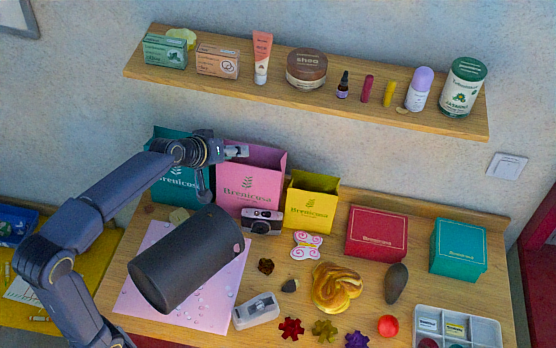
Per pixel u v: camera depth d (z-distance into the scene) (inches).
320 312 56.93
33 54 59.92
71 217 34.42
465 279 60.46
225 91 47.86
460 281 60.68
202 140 43.83
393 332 54.50
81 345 39.95
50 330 70.11
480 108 48.51
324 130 59.90
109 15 54.29
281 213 61.12
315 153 62.72
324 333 54.37
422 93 45.93
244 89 47.94
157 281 51.13
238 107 59.83
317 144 61.63
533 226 62.36
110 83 60.85
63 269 33.28
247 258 60.63
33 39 58.39
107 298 56.28
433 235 62.57
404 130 57.79
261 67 47.16
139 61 49.44
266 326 55.47
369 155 61.36
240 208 62.55
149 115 63.32
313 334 55.03
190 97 60.10
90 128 66.86
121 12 53.76
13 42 59.23
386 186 64.47
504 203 62.86
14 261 32.77
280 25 51.41
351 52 52.09
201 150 43.14
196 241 54.09
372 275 60.35
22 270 32.65
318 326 54.87
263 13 50.83
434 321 56.95
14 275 74.86
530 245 63.60
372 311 57.45
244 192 60.33
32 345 88.84
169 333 54.26
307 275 59.75
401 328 56.42
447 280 60.64
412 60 51.48
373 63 51.79
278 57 51.35
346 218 65.33
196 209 64.14
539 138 55.32
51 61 60.15
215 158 44.17
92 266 76.57
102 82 60.97
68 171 73.94
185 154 41.88
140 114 63.48
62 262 32.97
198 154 43.11
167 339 54.84
